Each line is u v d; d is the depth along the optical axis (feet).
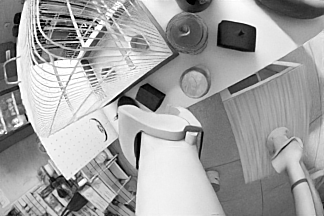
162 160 0.292
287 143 0.736
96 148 1.427
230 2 0.756
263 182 3.408
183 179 0.225
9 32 1.786
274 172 1.084
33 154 3.585
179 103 1.259
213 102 3.457
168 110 0.693
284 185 2.921
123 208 5.942
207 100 3.513
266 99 0.965
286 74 0.795
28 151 3.399
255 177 1.235
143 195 0.216
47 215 2.216
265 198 3.529
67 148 1.106
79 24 3.350
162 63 1.045
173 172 0.247
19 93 3.141
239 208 4.376
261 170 1.171
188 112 0.562
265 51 0.775
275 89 0.894
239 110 1.122
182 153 0.317
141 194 0.224
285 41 0.646
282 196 3.031
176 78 1.189
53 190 3.452
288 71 0.792
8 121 2.746
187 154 0.318
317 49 1.385
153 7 1.031
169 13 1.001
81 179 4.227
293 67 0.782
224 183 4.201
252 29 0.606
